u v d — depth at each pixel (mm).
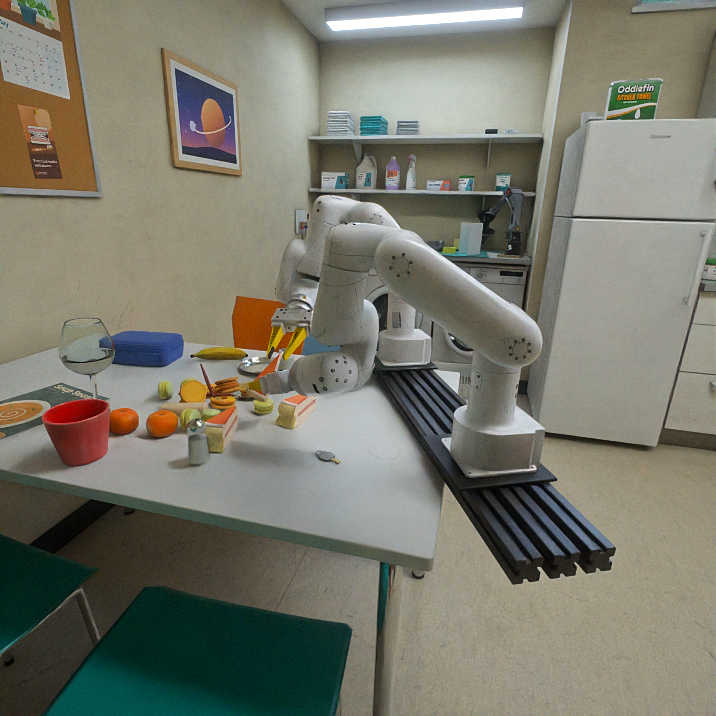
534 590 1503
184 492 768
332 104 3571
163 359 1337
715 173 1955
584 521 660
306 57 3256
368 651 1281
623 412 2357
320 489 786
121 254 1765
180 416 958
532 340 616
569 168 2368
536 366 2759
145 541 1673
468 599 1461
